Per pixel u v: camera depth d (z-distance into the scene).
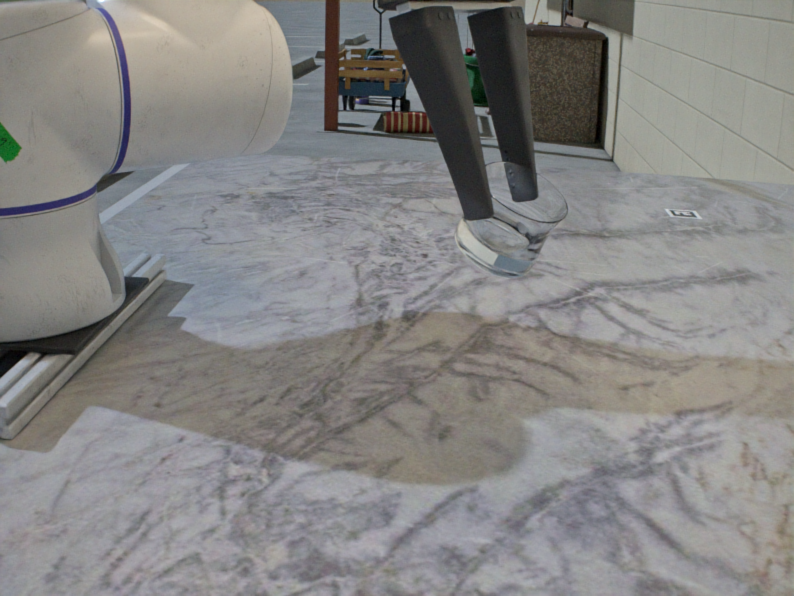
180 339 0.854
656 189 1.540
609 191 1.507
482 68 0.581
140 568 0.518
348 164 1.649
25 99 0.698
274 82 0.836
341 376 0.787
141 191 1.438
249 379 0.775
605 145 5.985
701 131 3.419
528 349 0.854
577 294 1.006
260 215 1.293
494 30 0.568
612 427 0.707
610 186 1.545
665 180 1.617
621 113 5.360
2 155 0.704
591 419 0.720
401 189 1.467
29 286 0.737
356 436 0.686
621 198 1.462
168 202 1.358
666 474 0.638
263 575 0.519
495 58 0.574
